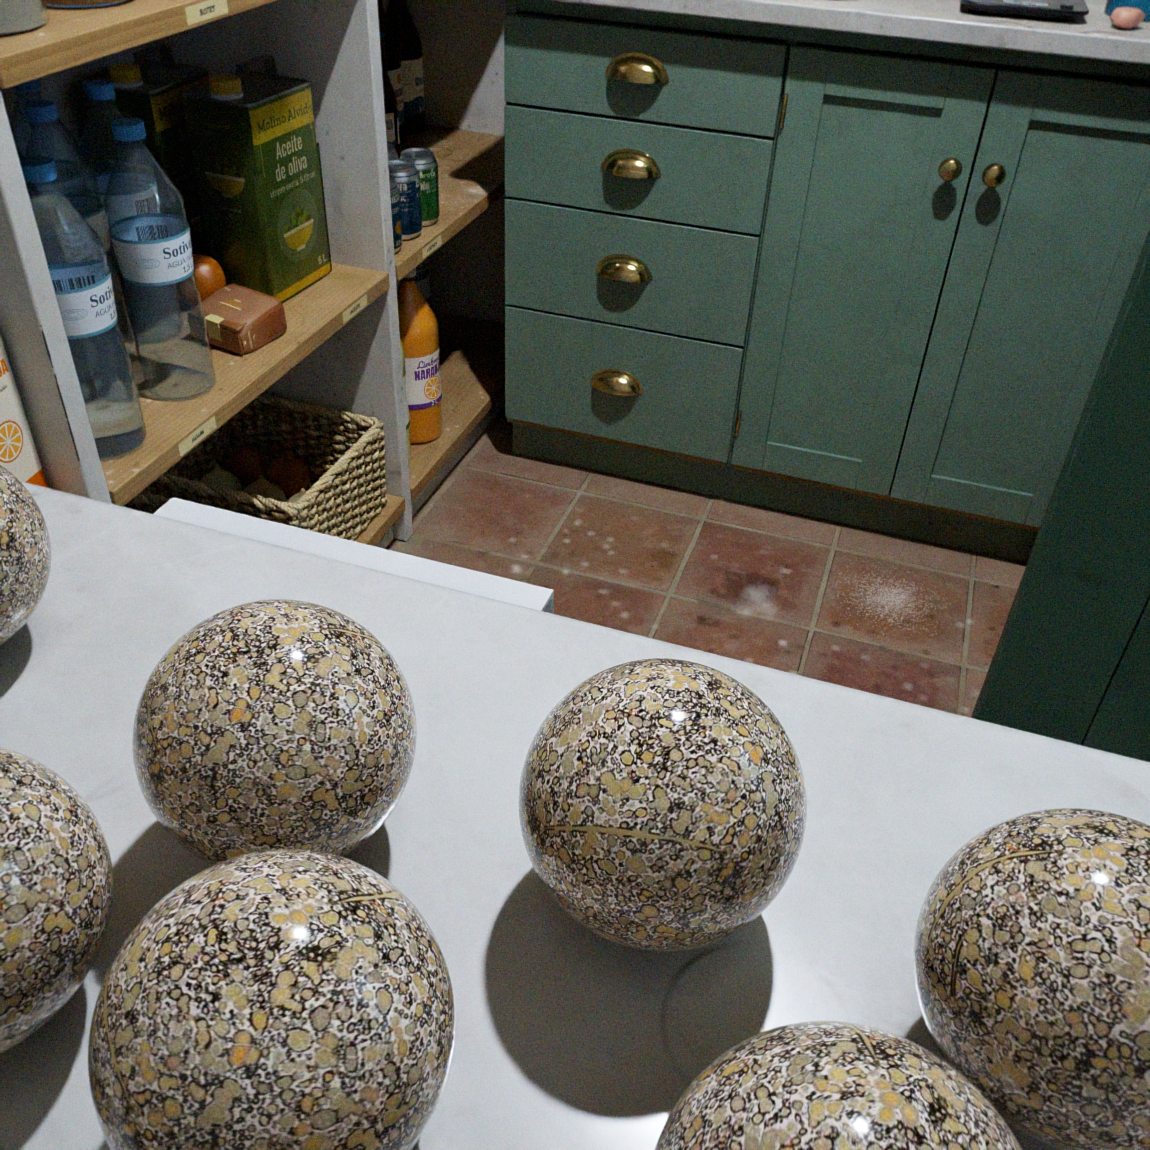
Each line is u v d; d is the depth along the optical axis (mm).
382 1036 279
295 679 360
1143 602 1307
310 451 1919
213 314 1459
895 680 1774
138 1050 270
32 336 1062
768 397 1967
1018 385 1814
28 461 1132
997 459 1900
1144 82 1886
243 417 1936
